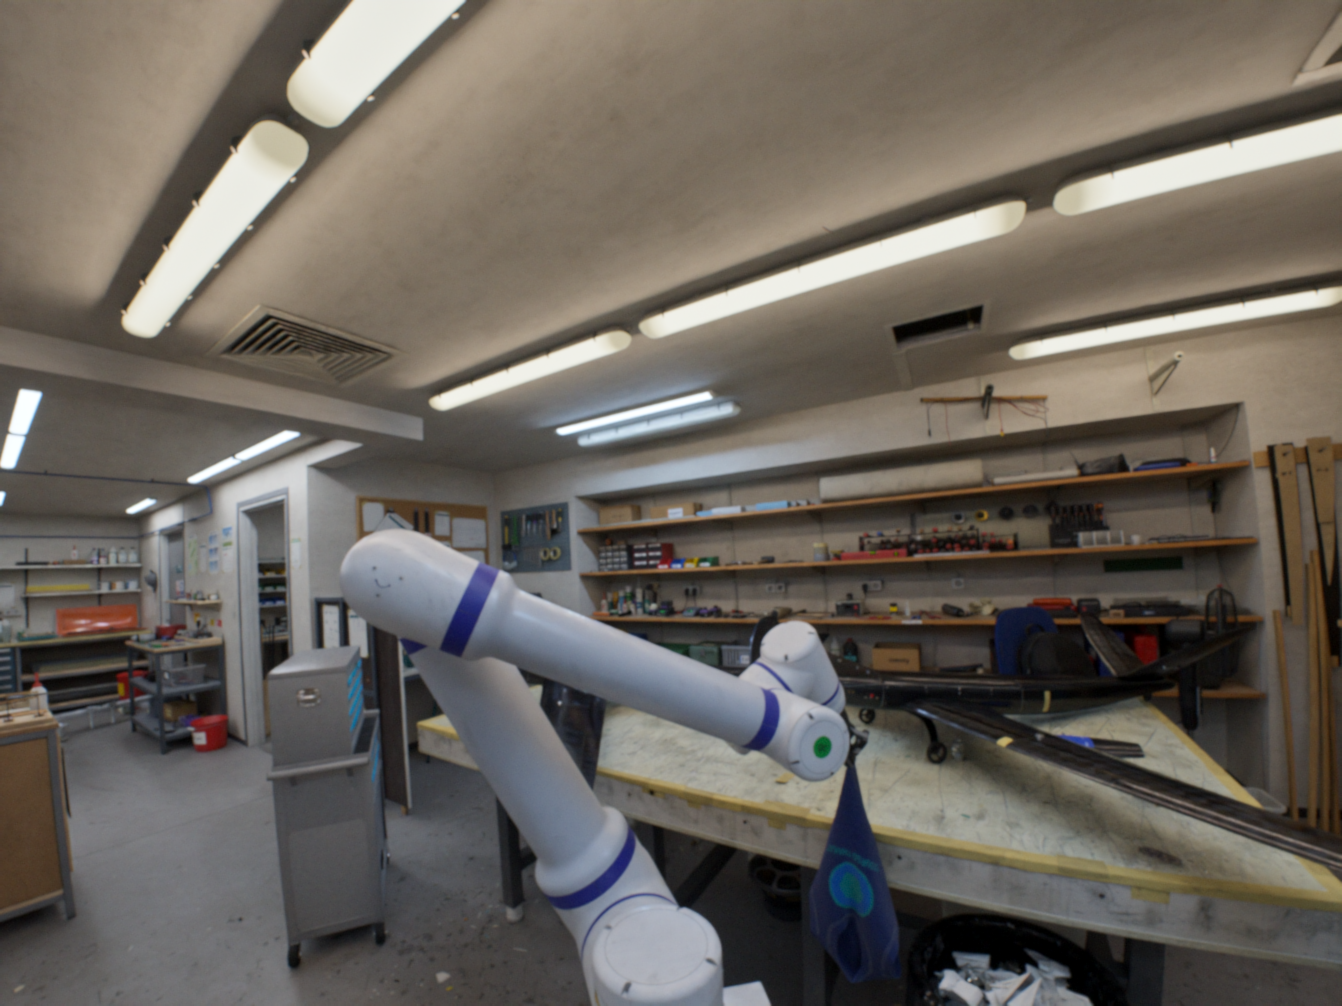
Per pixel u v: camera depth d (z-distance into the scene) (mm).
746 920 1834
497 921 1893
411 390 2516
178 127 903
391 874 2220
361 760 1754
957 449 3080
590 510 4491
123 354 1801
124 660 5531
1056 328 2112
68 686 5441
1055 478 2556
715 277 1653
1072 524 2675
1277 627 2009
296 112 916
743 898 1965
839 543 3588
